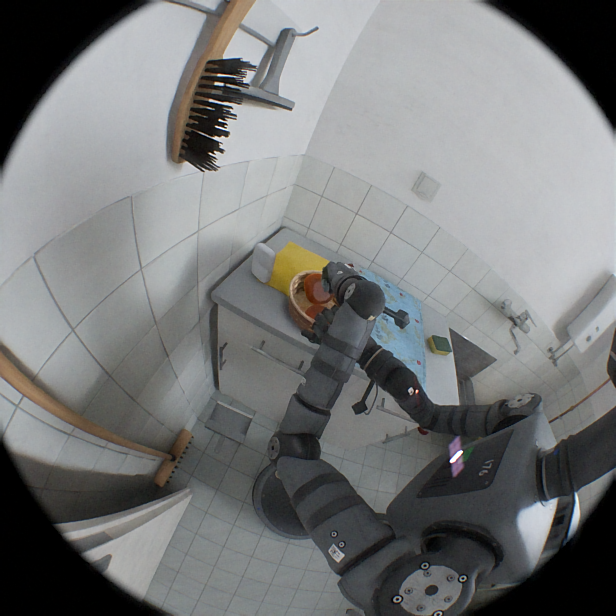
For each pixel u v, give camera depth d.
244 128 0.334
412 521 0.163
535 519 0.061
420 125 0.524
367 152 0.646
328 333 0.312
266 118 0.371
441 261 0.800
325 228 0.876
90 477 0.194
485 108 0.386
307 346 0.555
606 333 0.534
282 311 0.596
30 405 0.082
